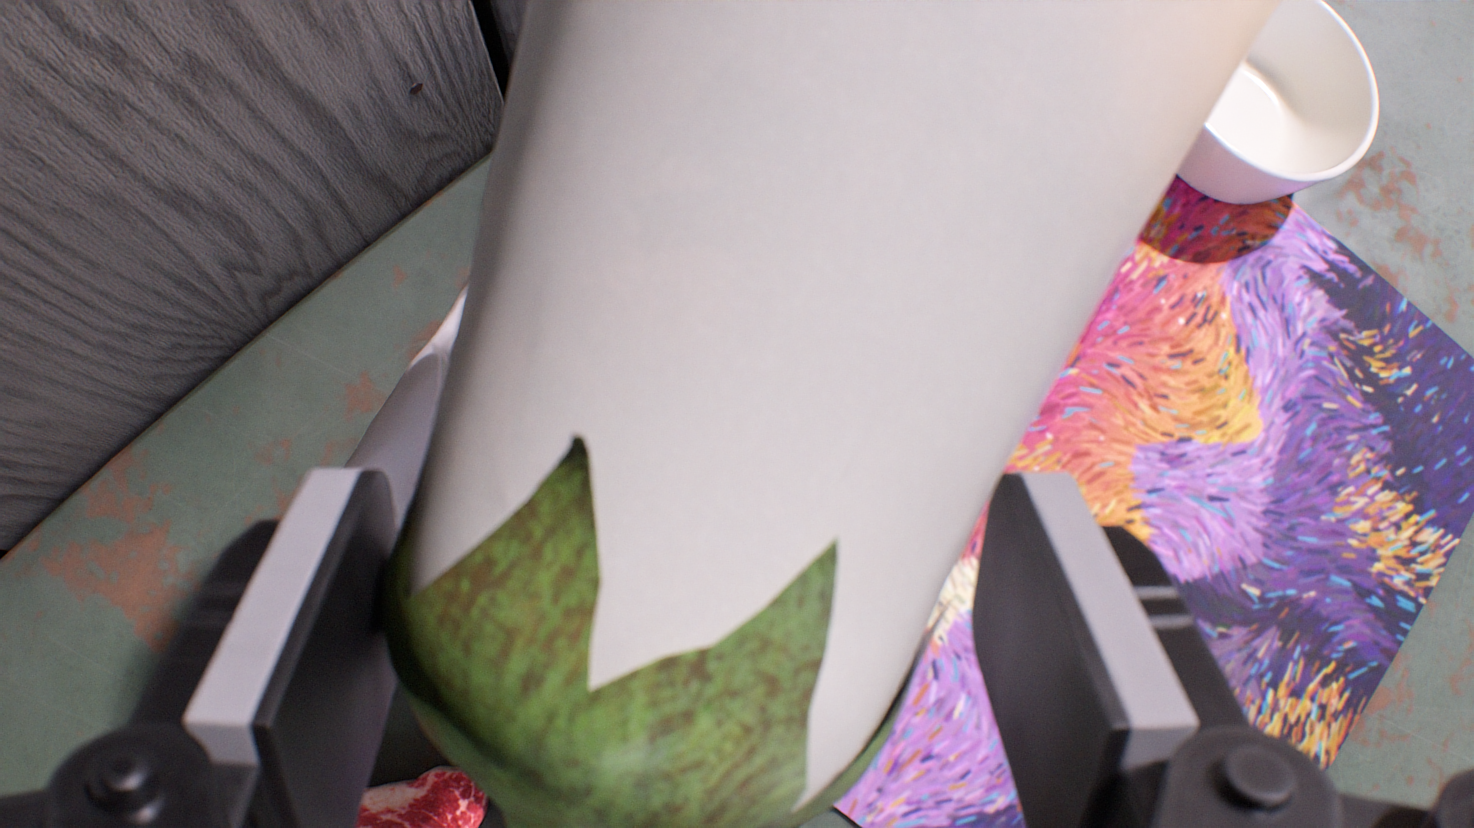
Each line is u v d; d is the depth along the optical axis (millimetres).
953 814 298
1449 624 315
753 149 81
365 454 246
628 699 84
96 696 296
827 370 84
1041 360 94
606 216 85
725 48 80
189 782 68
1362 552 316
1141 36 82
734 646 85
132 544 305
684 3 81
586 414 86
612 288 85
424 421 243
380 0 238
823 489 86
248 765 77
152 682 83
